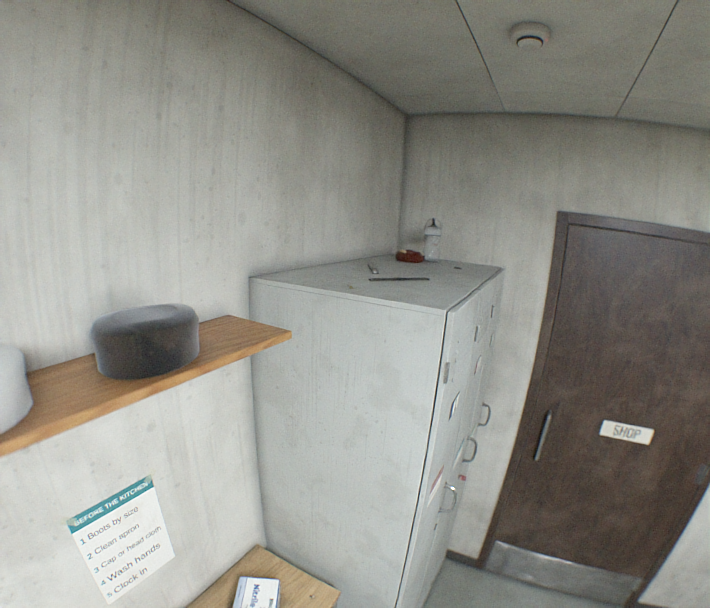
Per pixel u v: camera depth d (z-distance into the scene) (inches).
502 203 56.84
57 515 19.82
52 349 19.42
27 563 17.39
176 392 29.27
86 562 21.67
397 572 33.61
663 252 45.34
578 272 52.84
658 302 47.00
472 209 59.56
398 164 61.73
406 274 41.60
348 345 30.80
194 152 26.74
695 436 46.07
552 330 56.83
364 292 30.53
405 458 30.21
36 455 18.62
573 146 49.15
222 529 36.33
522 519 64.88
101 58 18.08
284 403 36.10
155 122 23.03
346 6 26.64
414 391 28.54
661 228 44.63
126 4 18.09
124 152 21.55
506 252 58.18
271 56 31.27
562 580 62.05
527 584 66.15
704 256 42.01
